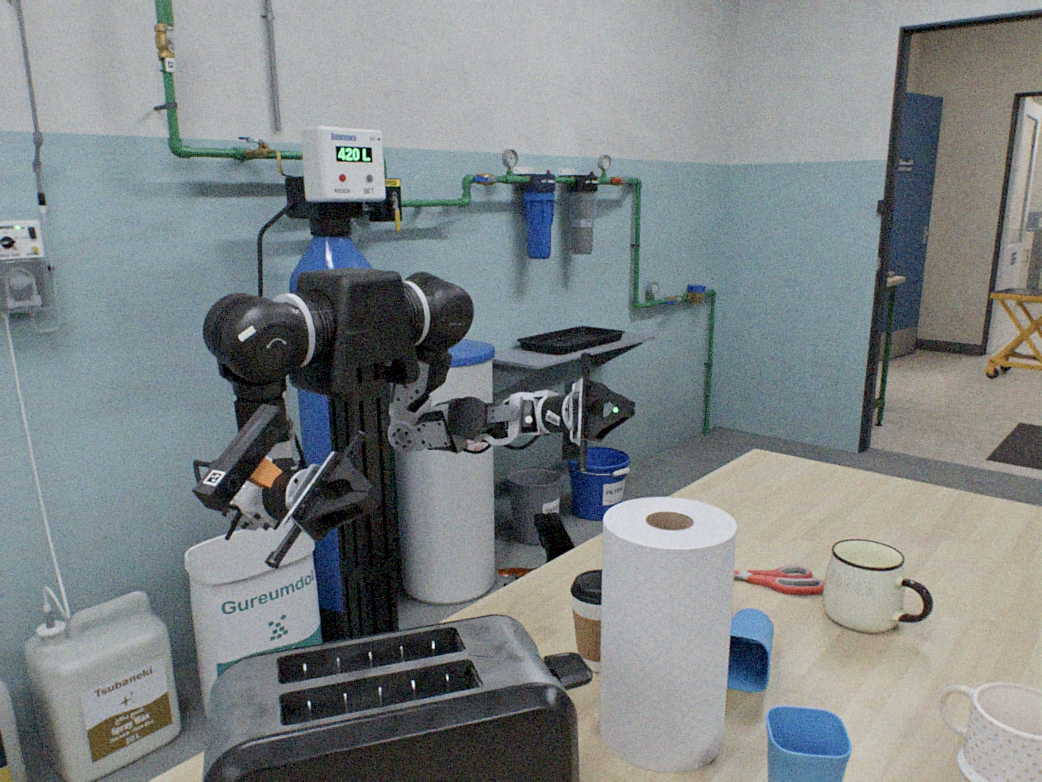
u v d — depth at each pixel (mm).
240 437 844
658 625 716
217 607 1973
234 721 556
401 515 2701
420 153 2734
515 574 2736
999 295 5740
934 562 1175
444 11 2713
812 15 3958
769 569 1159
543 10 3079
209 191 2194
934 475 3900
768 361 4477
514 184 3108
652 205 3872
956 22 3561
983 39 6254
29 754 1984
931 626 1001
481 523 2687
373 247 2648
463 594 2703
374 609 1221
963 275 6683
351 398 1115
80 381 2018
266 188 2321
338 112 2463
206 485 803
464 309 1214
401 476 2648
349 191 2113
